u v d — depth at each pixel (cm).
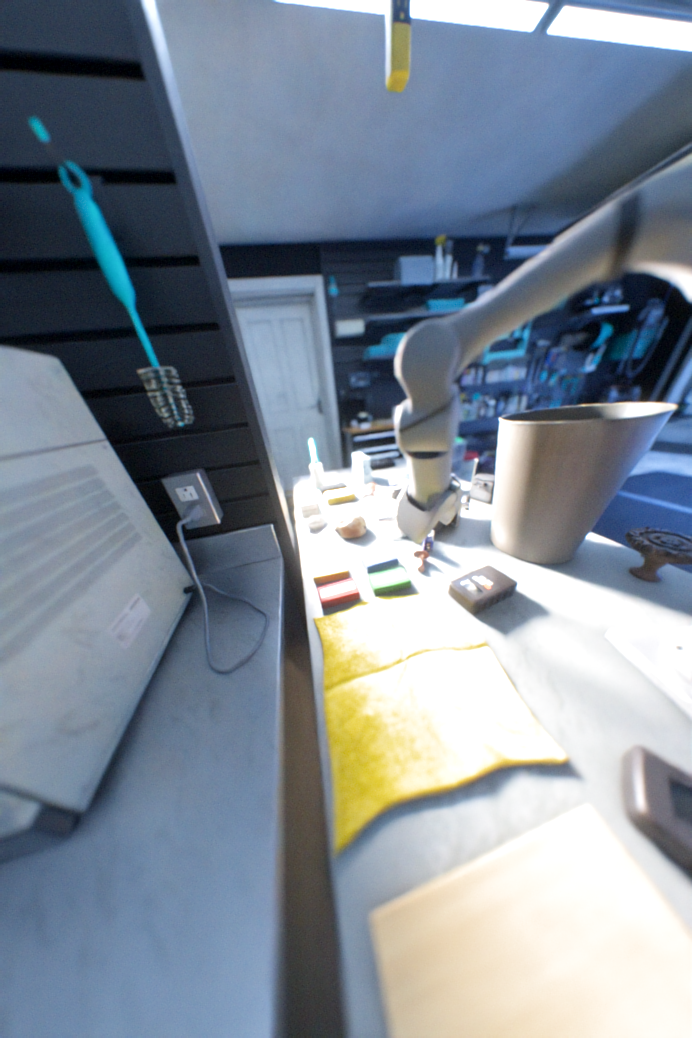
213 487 49.5
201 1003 15.4
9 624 20.2
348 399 265.4
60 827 21.0
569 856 18.9
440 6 83.7
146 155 28.8
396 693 31.2
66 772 22.1
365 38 91.4
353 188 156.1
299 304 230.9
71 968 16.9
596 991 14.7
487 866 18.9
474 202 182.0
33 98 25.6
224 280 39.8
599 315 285.5
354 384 254.7
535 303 20.1
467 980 15.4
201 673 35.2
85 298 33.2
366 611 43.5
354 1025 15.2
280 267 205.8
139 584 35.8
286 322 236.3
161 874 19.9
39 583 23.2
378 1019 15.2
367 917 18.3
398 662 34.8
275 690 31.9
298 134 120.8
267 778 24.4
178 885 19.4
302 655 62.1
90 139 27.5
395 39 37.8
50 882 20.2
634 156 159.7
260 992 15.5
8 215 28.6
